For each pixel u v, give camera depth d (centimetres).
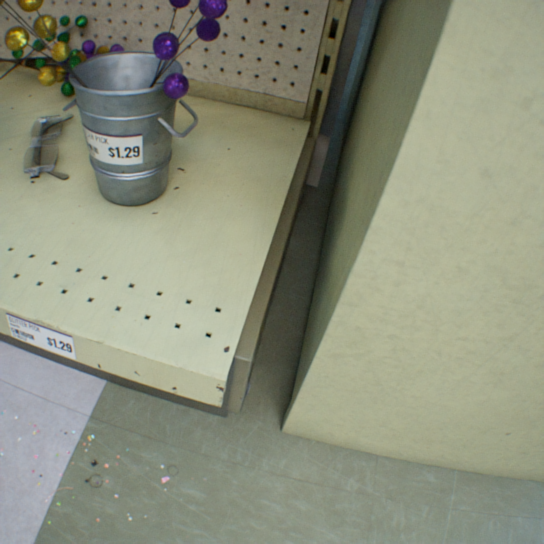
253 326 36.8
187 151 48.8
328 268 39.5
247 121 55.8
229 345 31.9
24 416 39.6
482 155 17.6
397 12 31.4
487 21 13.5
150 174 38.4
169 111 35.1
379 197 20.8
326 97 55.7
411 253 22.7
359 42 143.1
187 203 42.4
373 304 26.2
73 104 35.0
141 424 41.5
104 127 33.1
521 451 36.7
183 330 32.2
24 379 42.3
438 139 17.7
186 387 31.2
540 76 14.3
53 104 53.7
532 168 17.3
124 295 33.6
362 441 40.9
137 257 36.5
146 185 39.3
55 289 32.9
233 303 34.6
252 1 47.7
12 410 39.7
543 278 21.5
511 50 14.0
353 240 26.8
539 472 39.7
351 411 36.8
